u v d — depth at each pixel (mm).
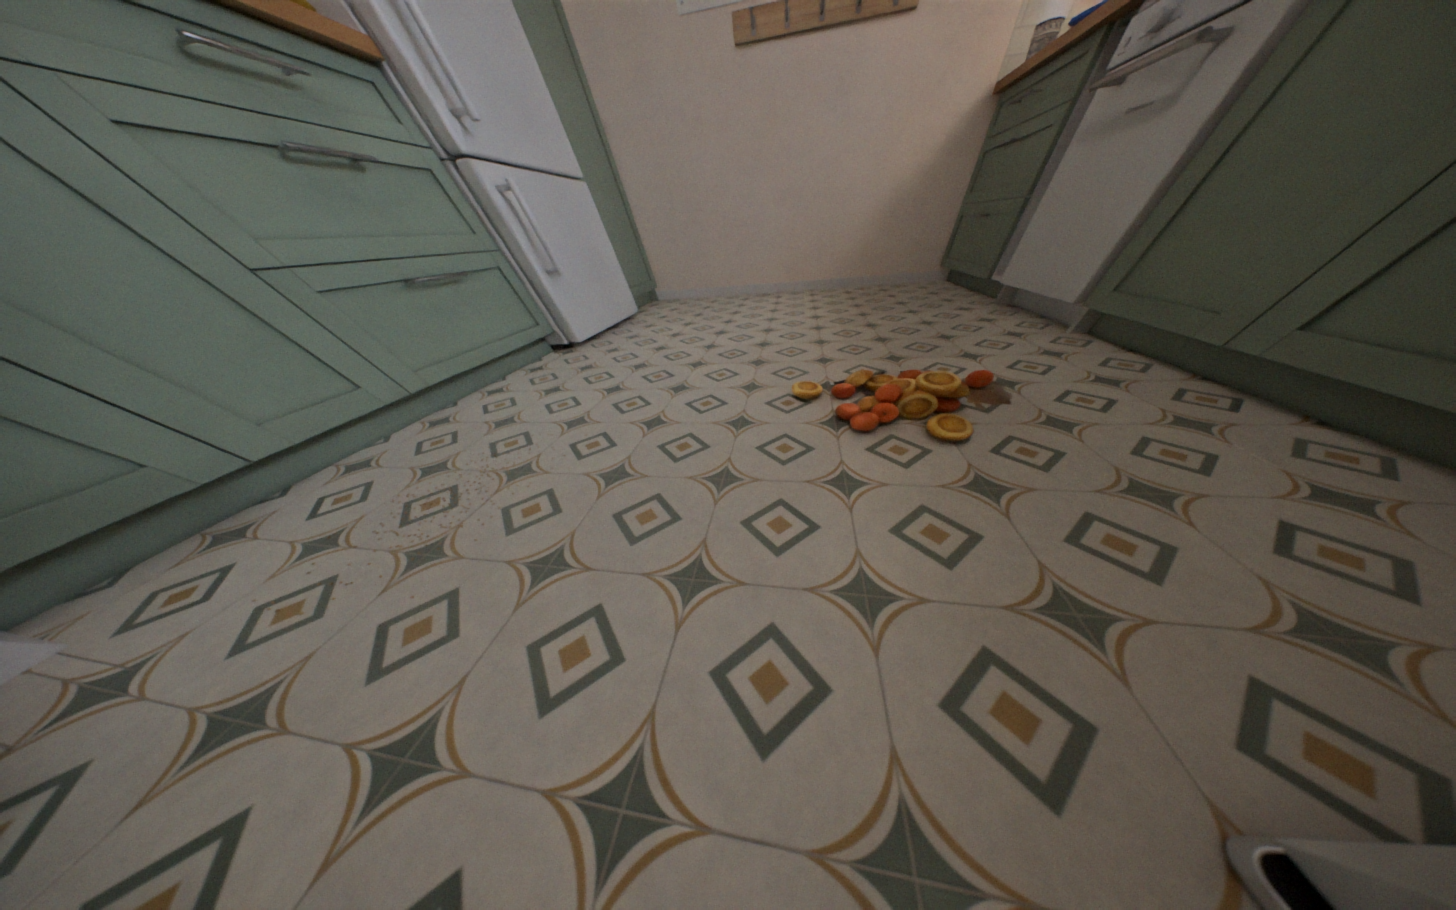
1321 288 468
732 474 520
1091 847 193
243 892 206
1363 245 434
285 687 308
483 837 217
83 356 400
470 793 236
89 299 406
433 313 789
